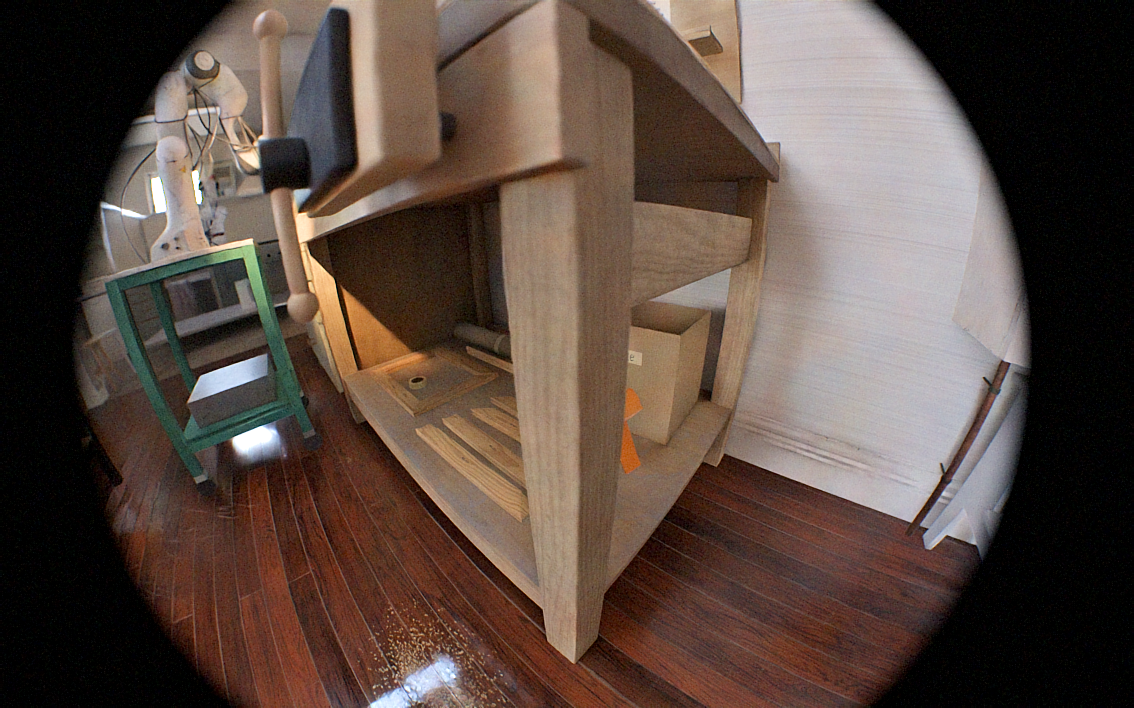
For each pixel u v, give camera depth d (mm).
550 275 199
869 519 620
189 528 622
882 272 541
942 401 494
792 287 703
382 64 99
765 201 605
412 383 1005
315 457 991
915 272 487
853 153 501
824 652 378
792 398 780
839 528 623
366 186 169
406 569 634
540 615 545
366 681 395
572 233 177
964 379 448
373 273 1141
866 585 468
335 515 764
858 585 476
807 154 572
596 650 473
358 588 574
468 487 612
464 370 1127
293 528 703
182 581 470
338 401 1364
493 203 1374
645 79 195
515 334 244
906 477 575
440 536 727
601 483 286
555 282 198
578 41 120
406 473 940
